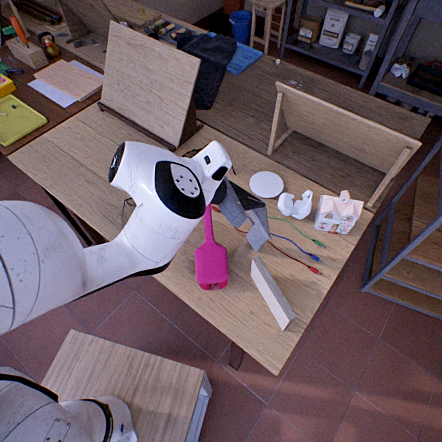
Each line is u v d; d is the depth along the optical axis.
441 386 1.414
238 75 1.400
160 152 0.480
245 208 0.614
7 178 2.101
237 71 1.381
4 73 1.392
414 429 1.322
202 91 1.323
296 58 2.977
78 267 0.274
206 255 0.824
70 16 1.485
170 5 2.753
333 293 1.659
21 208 0.250
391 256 1.499
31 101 1.284
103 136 1.167
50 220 0.259
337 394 1.394
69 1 1.375
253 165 1.088
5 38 1.573
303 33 2.846
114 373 0.794
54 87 1.331
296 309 0.802
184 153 1.119
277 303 0.711
